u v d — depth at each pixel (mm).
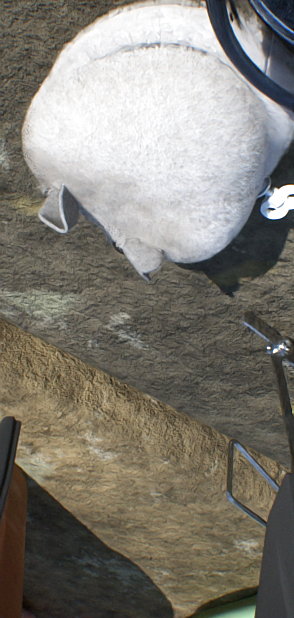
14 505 465
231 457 296
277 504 170
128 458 457
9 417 162
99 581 569
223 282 350
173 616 590
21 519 470
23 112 306
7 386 428
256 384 394
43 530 531
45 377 431
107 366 403
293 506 161
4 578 438
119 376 407
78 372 437
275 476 471
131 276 357
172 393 410
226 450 462
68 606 606
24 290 374
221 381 397
